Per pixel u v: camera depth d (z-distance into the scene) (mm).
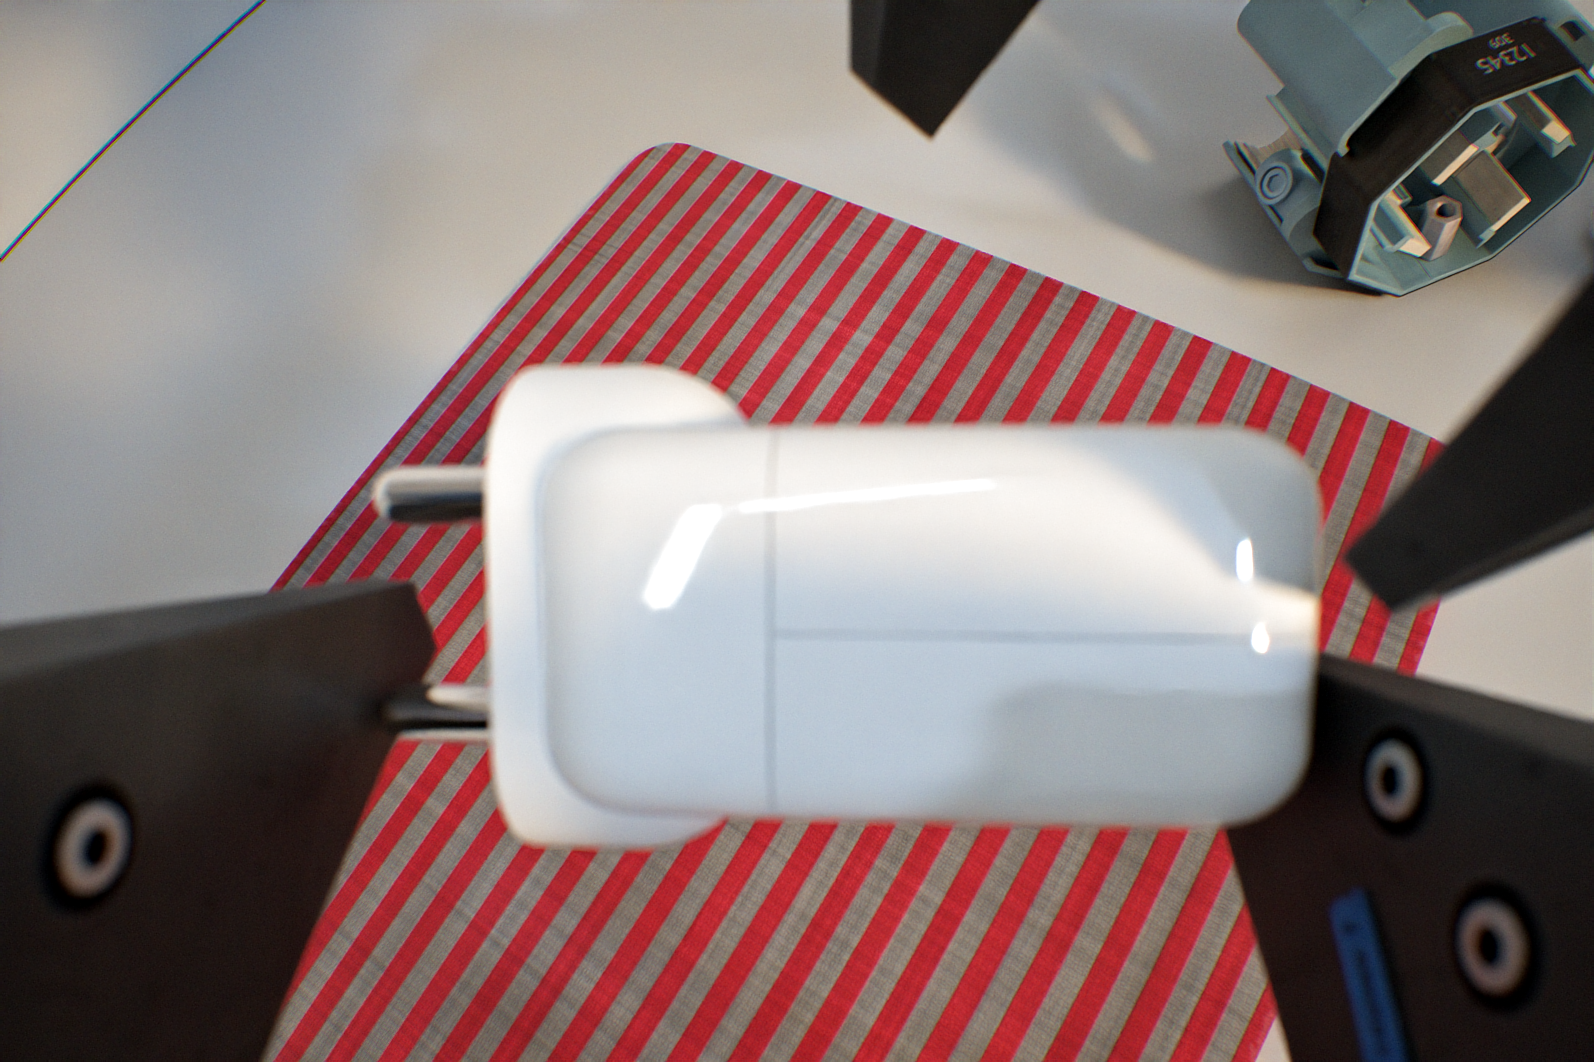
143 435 308
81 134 375
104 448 309
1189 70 317
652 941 218
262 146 367
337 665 79
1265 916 79
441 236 327
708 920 218
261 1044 67
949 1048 201
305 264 331
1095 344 270
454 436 285
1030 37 333
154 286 340
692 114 336
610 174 328
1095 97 316
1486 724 55
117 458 306
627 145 334
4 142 344
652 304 297
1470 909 53
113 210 367
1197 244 284
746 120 331
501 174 336
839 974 210
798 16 353
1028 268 288
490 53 370
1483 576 59
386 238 331
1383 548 55
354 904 229
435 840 234
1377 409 254
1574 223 273
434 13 389
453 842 233
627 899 222
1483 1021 50
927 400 269
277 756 70
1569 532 55
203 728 60
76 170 381
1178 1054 194
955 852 218
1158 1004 199
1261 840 81
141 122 392
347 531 276
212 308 329
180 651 57
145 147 383
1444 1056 53
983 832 219
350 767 82
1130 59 322
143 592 281
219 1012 62
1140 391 262
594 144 336
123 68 377
